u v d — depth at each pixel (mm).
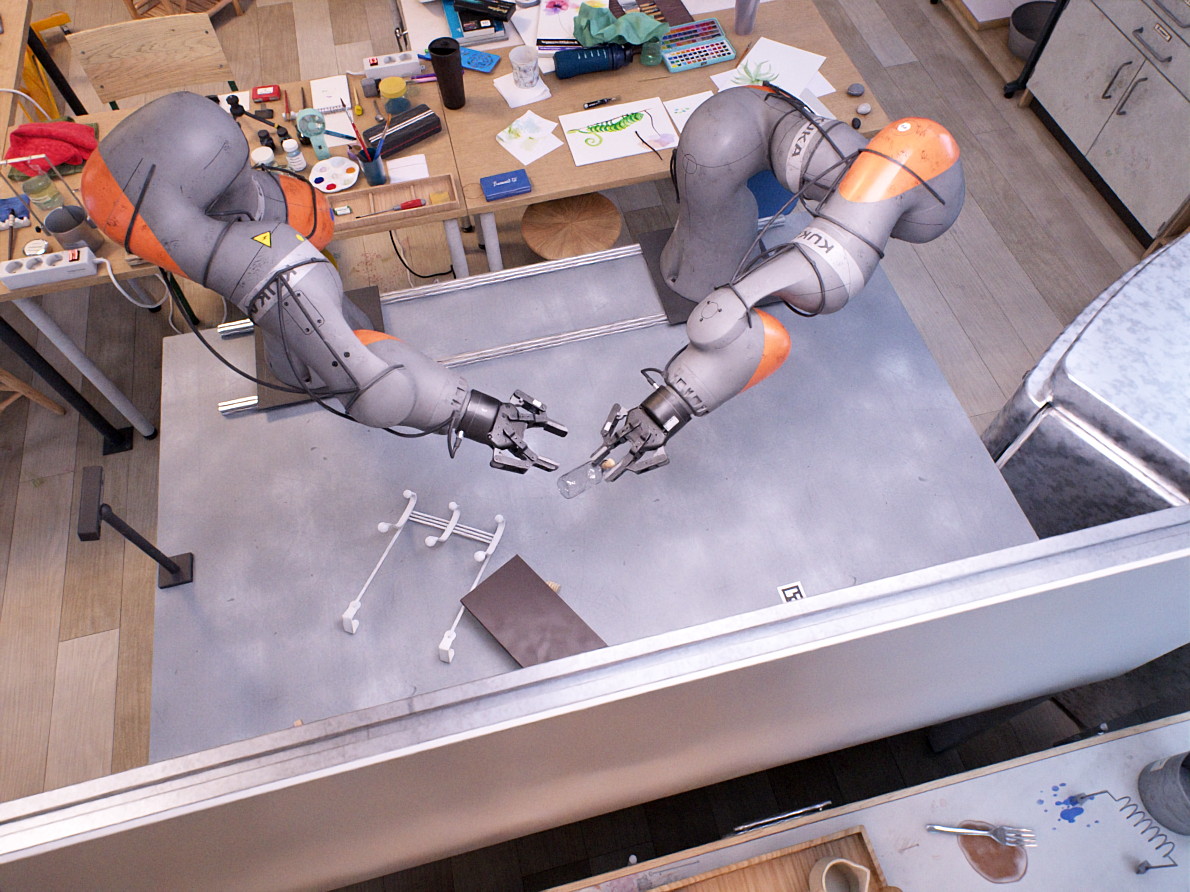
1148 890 1179
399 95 2271
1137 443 1511
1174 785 1165
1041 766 1264
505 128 2292
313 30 3779
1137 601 876
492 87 2384
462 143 2263
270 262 1094
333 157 2218
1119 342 1583
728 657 702
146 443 2654
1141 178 2868
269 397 1750
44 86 3599
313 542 1603
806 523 1602
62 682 2264
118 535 2488
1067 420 1604
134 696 2240
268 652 1493
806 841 1190
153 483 2578
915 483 1643
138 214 1049
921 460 1669
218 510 1643
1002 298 2890
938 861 1201
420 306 1905
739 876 1190
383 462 1692
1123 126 2895
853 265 1261
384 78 2406
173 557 1580
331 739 683
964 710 1337
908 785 2085
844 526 1598
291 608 1535
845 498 1629
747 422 1724
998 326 2827
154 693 1460
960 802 1240
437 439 1718
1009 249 3008
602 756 893
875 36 3672
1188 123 2651
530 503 1637
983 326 2829
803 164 1408
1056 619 854
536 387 1781
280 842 849
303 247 1128
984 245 3020
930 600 724
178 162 1041
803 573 1550
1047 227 3058
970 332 2817
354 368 1123
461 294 1922
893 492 1633
